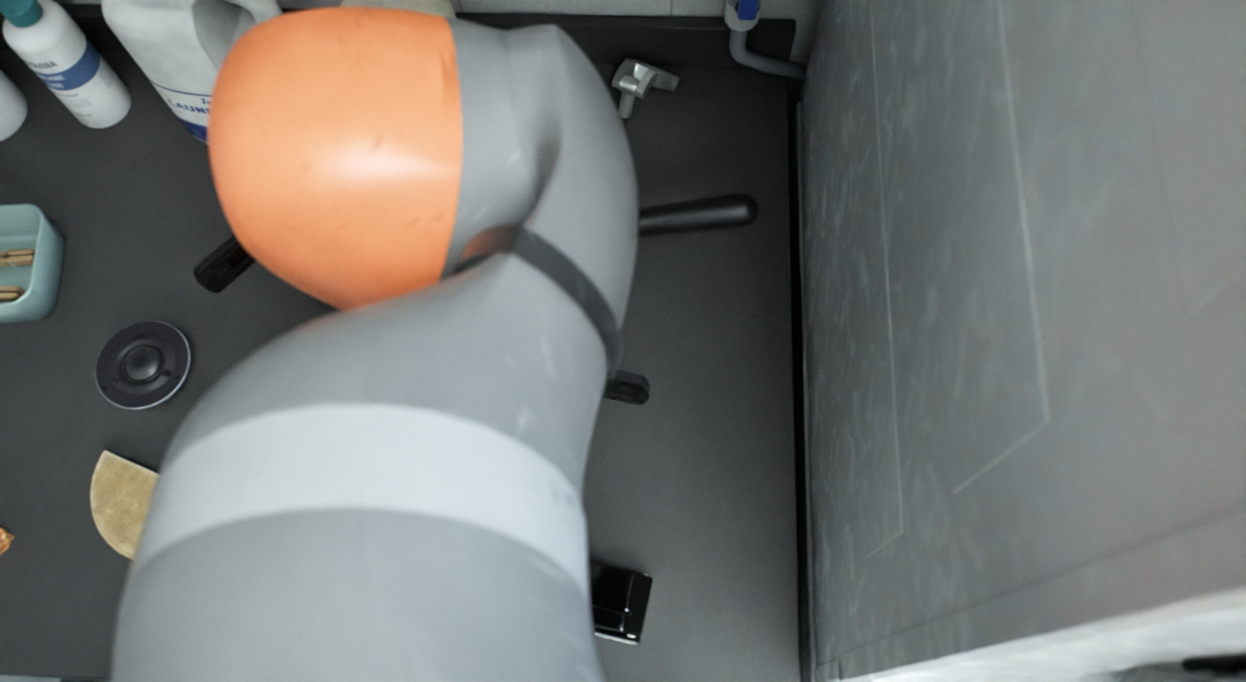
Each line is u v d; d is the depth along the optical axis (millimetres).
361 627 231
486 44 399
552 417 312
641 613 717
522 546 266
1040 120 352
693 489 835
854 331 662
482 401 289
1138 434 274
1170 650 333
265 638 232
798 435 893
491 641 239
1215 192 239
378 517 249
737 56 923
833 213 760
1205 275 242
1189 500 247
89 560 825
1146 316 272
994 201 395
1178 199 255
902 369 535
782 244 916
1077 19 324
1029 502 351
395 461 262
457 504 261
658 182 943
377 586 237
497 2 937
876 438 587
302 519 247
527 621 251
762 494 833
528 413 301
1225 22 237
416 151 370
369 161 365
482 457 276
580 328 338
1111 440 290
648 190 940
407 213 375
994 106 399
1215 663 379
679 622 796
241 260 911
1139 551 269
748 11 813
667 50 965
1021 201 367
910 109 537
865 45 657
